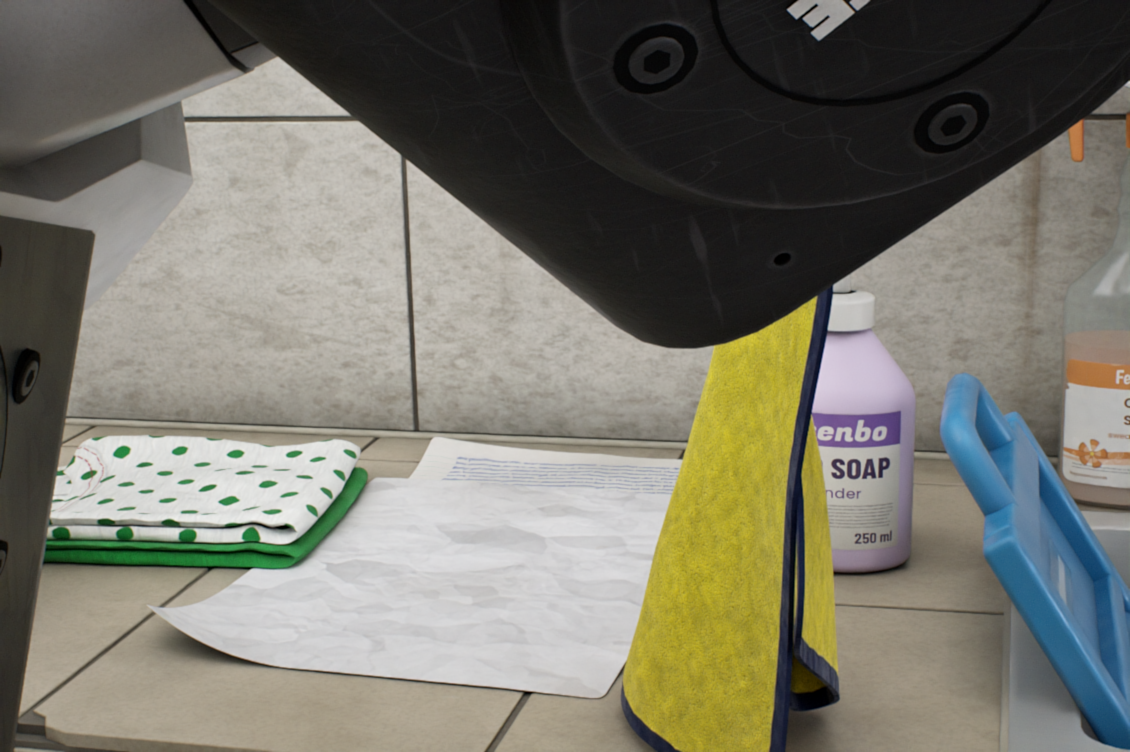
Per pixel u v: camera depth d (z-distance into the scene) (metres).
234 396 1.178
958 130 0.208
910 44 0.197
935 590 0.860
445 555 0.925
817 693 0.725
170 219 1.159
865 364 0.866
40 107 0.233
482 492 1.030
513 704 0.744
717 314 0.234
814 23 0.190
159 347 1.182
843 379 0.864
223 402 1.181
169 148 0.298
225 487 0.973
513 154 0.204
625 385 1.112
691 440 0.657
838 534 0.877
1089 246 1.027
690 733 0.668
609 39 0.185
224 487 0.973
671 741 0.678
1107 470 0.966
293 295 1.151
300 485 0.970
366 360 1.150
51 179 0.268
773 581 0.612
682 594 0.664
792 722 0.720
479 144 0.202
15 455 0.277
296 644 0.812
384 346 1.144
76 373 1.201
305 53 0.192
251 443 1.055
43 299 0.277
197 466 1.023
